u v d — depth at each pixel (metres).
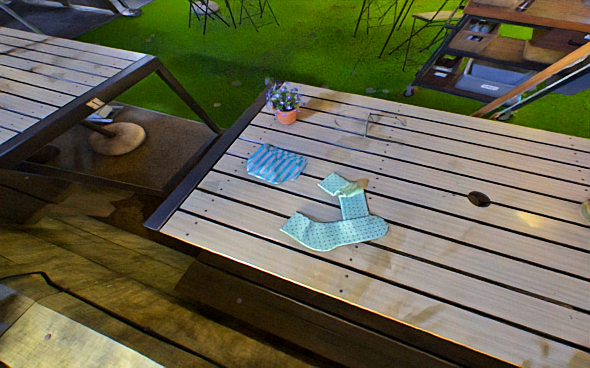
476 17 1.023
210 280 0.611
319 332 0.541
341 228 0.413
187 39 2.261
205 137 1.469
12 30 0.918
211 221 0.431
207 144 1.374
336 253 0.391
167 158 1.371
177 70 1.937
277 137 0.553
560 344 0.316
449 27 1.110
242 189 0.469
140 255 0.849
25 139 0.560
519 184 0.468
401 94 1.697
